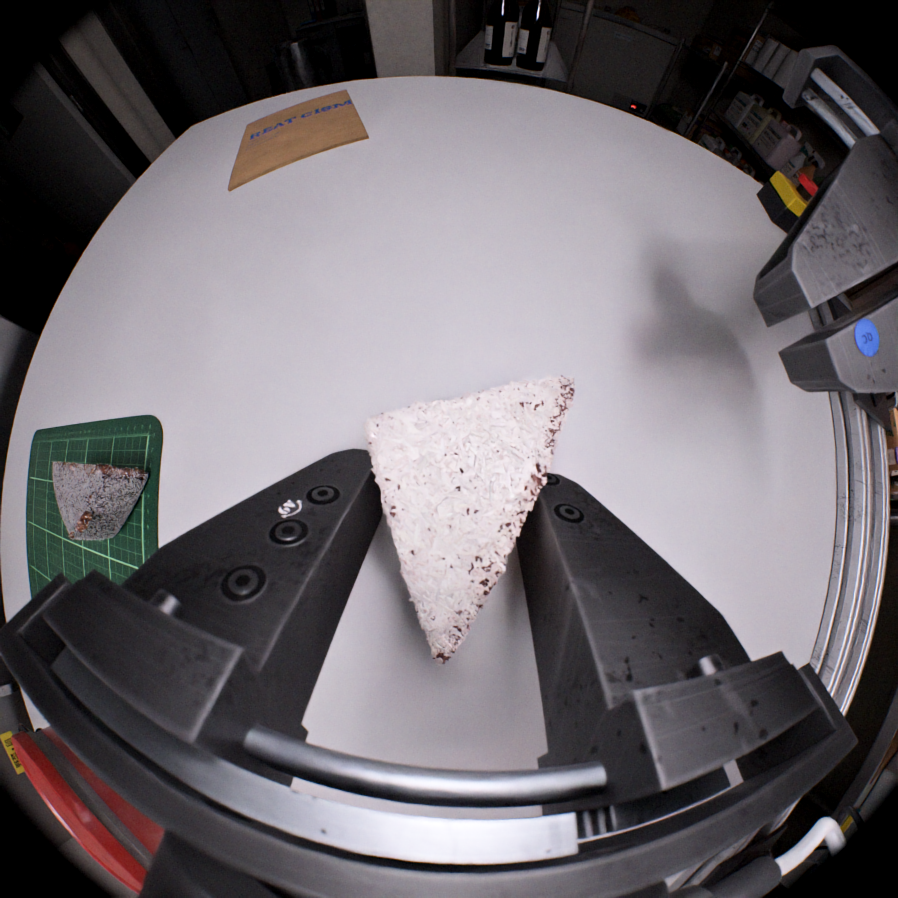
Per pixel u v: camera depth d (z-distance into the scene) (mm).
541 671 52
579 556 57
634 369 149
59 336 169
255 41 858
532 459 81
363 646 125
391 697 119
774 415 144
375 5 269
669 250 168
